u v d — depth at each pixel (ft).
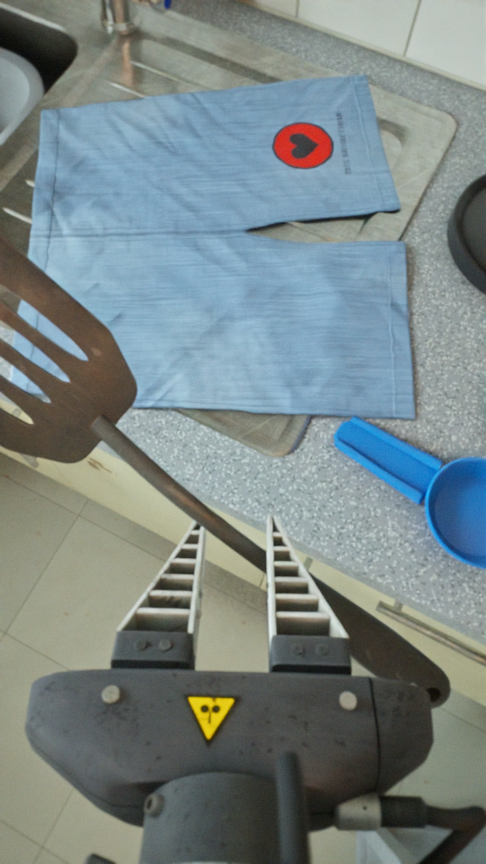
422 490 1.835
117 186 2.262
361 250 2.162
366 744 0.629
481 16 2.268
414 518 1.827
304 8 2.559
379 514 1.829
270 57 2.523
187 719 0.642
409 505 1.841
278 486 1.855
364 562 1.776
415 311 2.094
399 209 2.244
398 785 4.179
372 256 2.150
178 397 1.933
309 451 1.898
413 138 2.375
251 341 2.035
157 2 2.387
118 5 2.463
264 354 2.014
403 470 1.858
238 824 0.549
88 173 2.283
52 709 0.659
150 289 2.105
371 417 1.938
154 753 0.613
